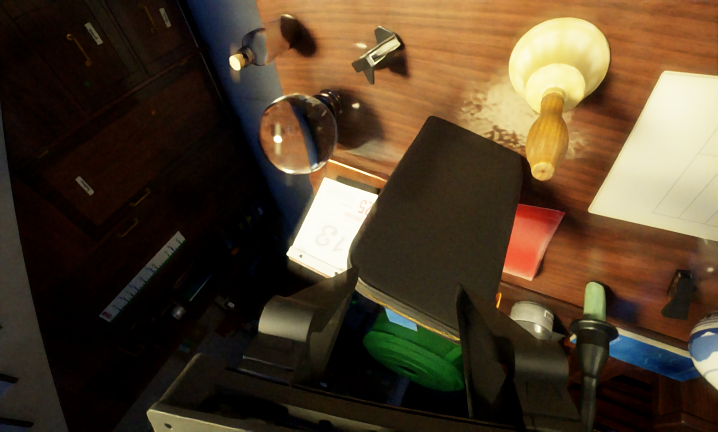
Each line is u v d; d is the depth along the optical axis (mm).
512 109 296
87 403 1459
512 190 295
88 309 1371
